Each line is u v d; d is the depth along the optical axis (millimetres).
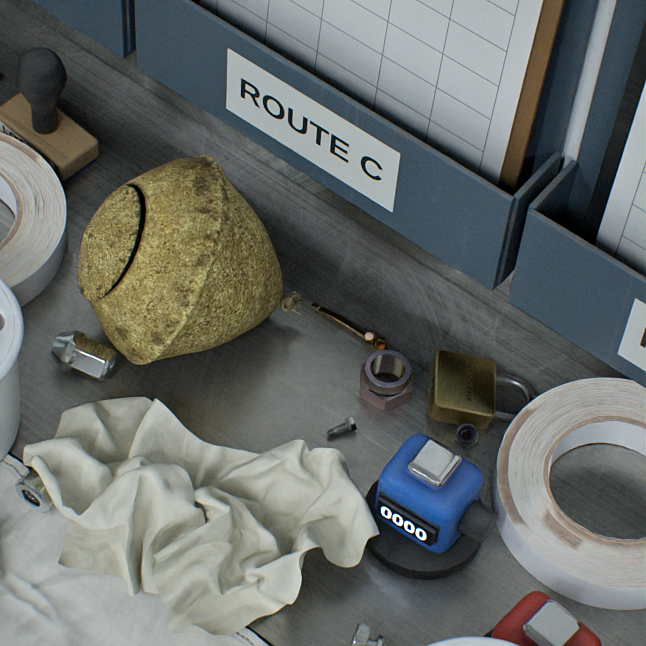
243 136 1185
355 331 1114
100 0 1120
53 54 1129
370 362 1083
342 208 1166
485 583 1026
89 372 1076
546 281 1020
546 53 954
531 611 953
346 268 1146
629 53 936
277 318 1122
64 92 1217
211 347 1072
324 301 1131
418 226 1063
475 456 1073
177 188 1037
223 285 1032
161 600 1009
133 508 989
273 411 1083
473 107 1010
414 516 999
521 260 1022
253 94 1081
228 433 1073
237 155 1194
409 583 1024
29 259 1106
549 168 1012
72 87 1219
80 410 1063
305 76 1039
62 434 1061
